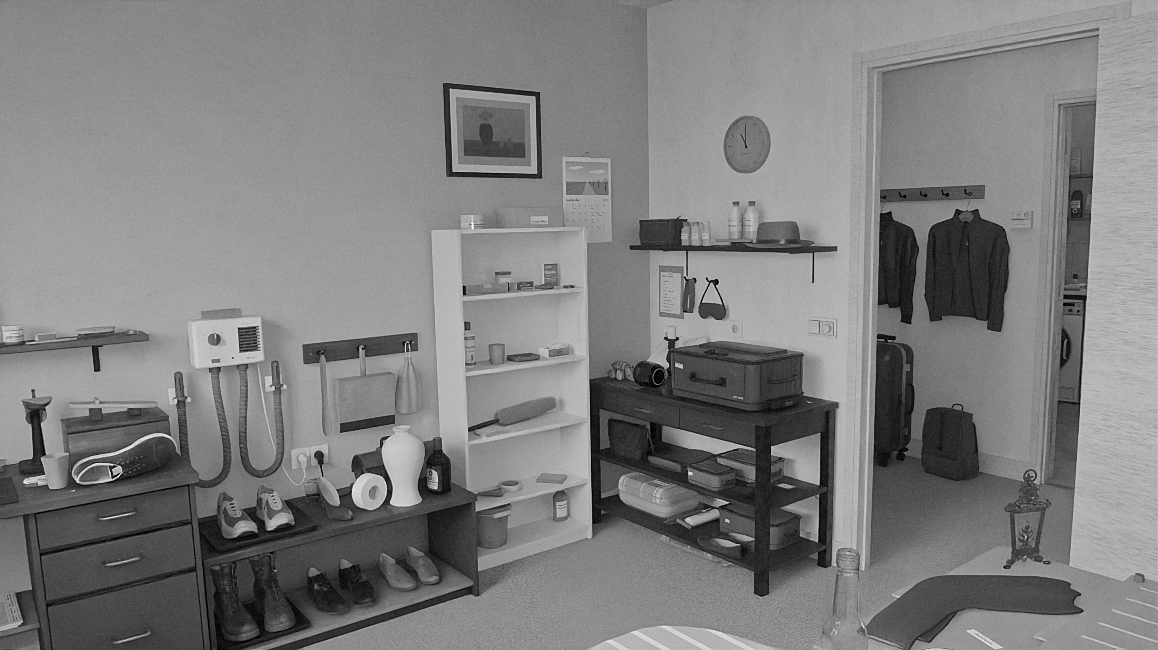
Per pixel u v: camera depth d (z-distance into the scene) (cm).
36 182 266.1
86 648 243.3
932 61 306.7
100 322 281.5
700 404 348.9
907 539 385.7
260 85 307.2
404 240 349.2
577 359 382.4
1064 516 408.9
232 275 307.4
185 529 258.3
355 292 337.8
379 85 336.0
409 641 300.0
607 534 401.6
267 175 311.9
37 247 268.0
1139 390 246.9
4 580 270.0
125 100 280.0
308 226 323.4
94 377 281.8
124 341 272.7
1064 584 136.8
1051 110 434.7
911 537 388.0
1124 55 243.7
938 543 379.8
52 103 266.8
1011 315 463.6
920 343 510.2
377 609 311.2
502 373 383.3
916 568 353.1
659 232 403.0
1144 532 248.0
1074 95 424.8
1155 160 237.6
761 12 362.5
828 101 339.7
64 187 271.2
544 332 396.0
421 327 357.7
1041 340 450.6
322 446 333.8
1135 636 116.9
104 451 258.1
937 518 411.7
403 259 349.7
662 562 366.7
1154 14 234.3
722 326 399.3
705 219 401.5
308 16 315.7
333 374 335.2
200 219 298.6
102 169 277.7
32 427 261.4
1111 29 246.7
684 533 371.4
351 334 338.4
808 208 352.9
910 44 307.3
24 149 263.2
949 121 481.6
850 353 341.8
